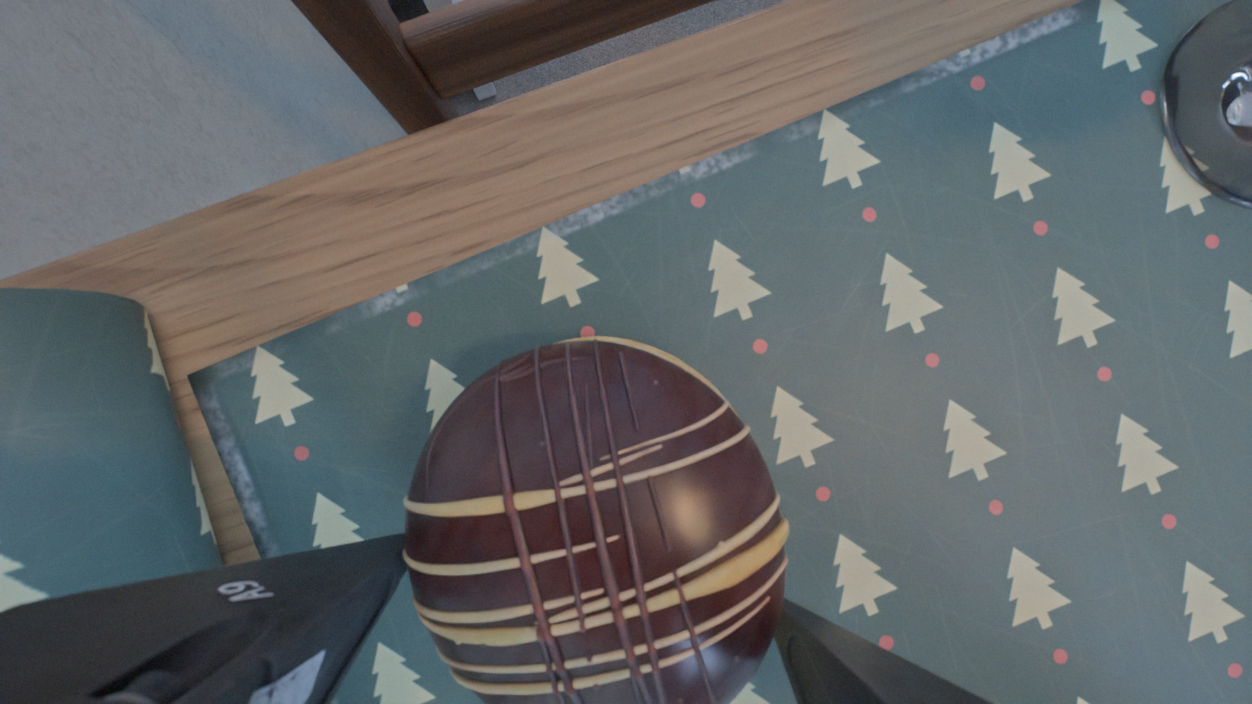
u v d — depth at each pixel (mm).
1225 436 119
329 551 81
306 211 119
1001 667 118
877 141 120
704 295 119
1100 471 119
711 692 78
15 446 83
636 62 120
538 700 76
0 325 85
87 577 85
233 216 119
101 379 95
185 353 119
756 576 79
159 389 107
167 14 300
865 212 120
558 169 120
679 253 119
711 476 78
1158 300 119
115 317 101
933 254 120
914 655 118
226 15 364
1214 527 118
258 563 71
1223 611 118
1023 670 118
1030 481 119
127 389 99
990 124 120
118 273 119
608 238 119
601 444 76
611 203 119
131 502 93
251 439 118
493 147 120
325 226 119
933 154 120
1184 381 119
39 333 89
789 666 94
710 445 80
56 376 89
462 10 227
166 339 119
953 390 119
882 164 120
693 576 74
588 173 120
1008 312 119
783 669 118
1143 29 121
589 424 77
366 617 80
